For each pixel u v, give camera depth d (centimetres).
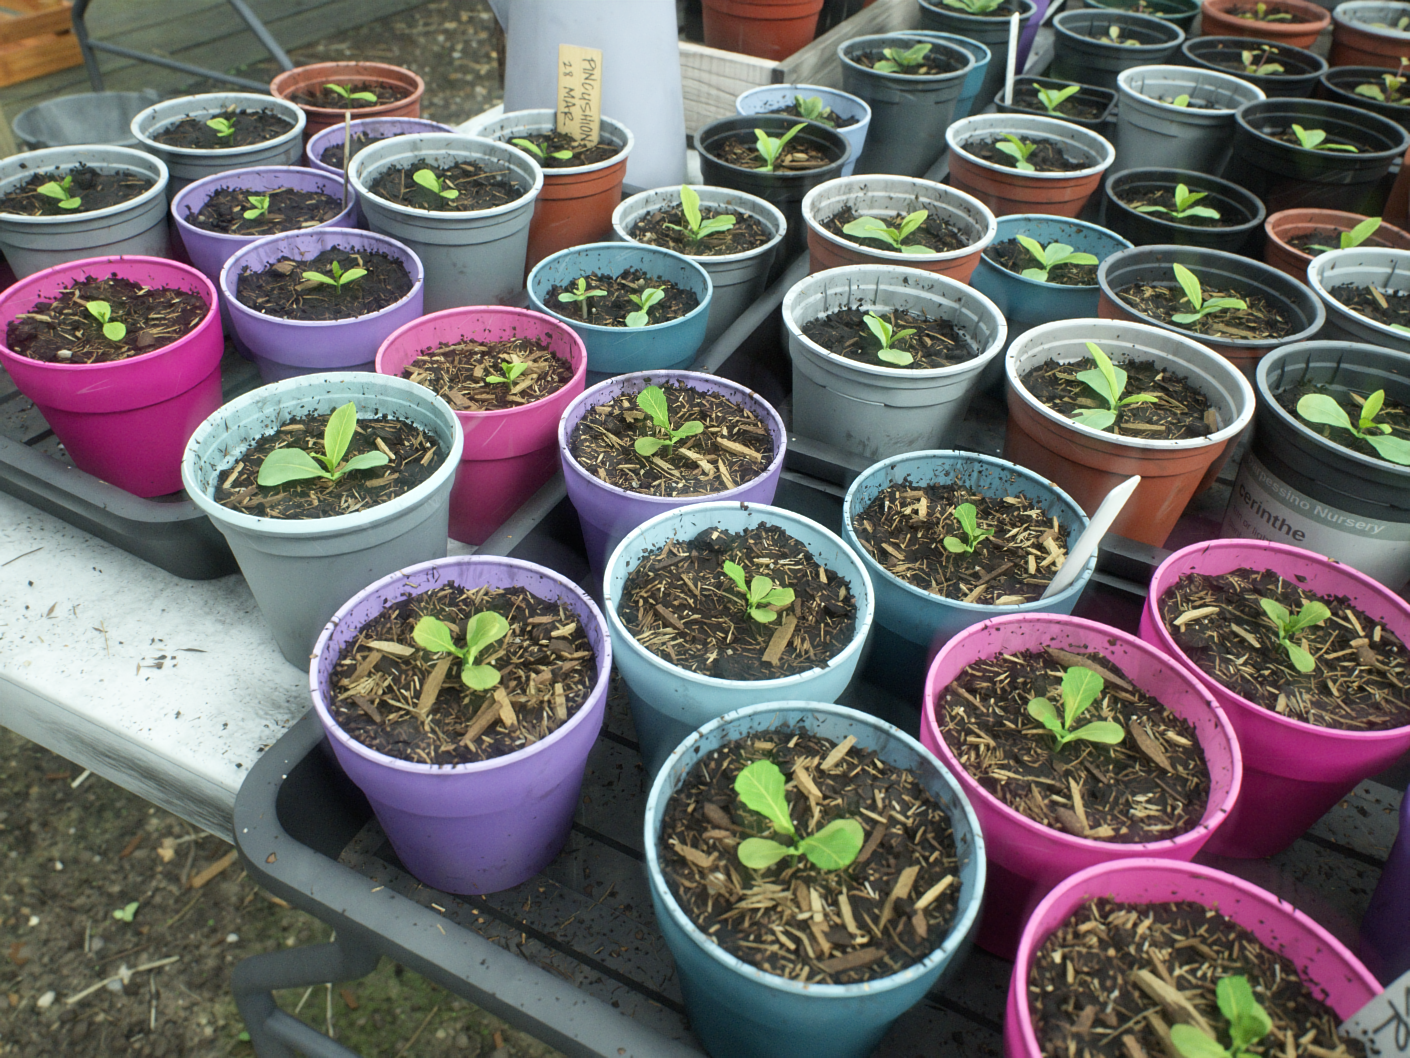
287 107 60.8
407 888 34.1
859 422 43.7
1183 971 26.2
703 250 56.0
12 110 277.4
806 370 43.9
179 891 115.7
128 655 41.2
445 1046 104.5
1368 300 50.9
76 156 54.9
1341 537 40.6
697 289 51.5
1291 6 84.9
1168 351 44.5
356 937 29.1
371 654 31.3
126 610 43.0
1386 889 31.9
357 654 31.6
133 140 205.0
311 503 37.7
